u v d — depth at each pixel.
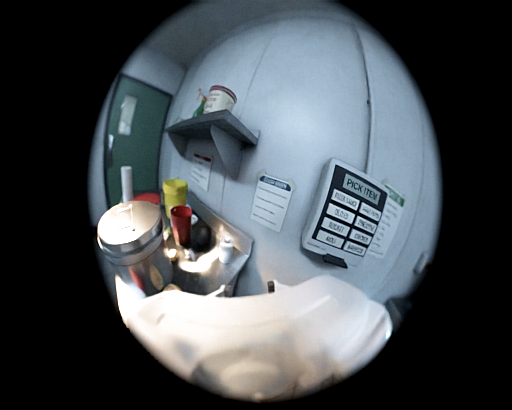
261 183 0.412
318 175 0.330
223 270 0.326
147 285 0.079
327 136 0.301
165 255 0.166
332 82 0.249
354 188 0.196
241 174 0.452
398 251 0.159
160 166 1.077
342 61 0.194
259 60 0.354
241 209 0.468
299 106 0.325
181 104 0.752
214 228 0.529
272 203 0.401
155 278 0.107
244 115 0.423
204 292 0.212
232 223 0.500
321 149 0.316
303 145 0.340
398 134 0.142
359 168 0.261
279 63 0.321
